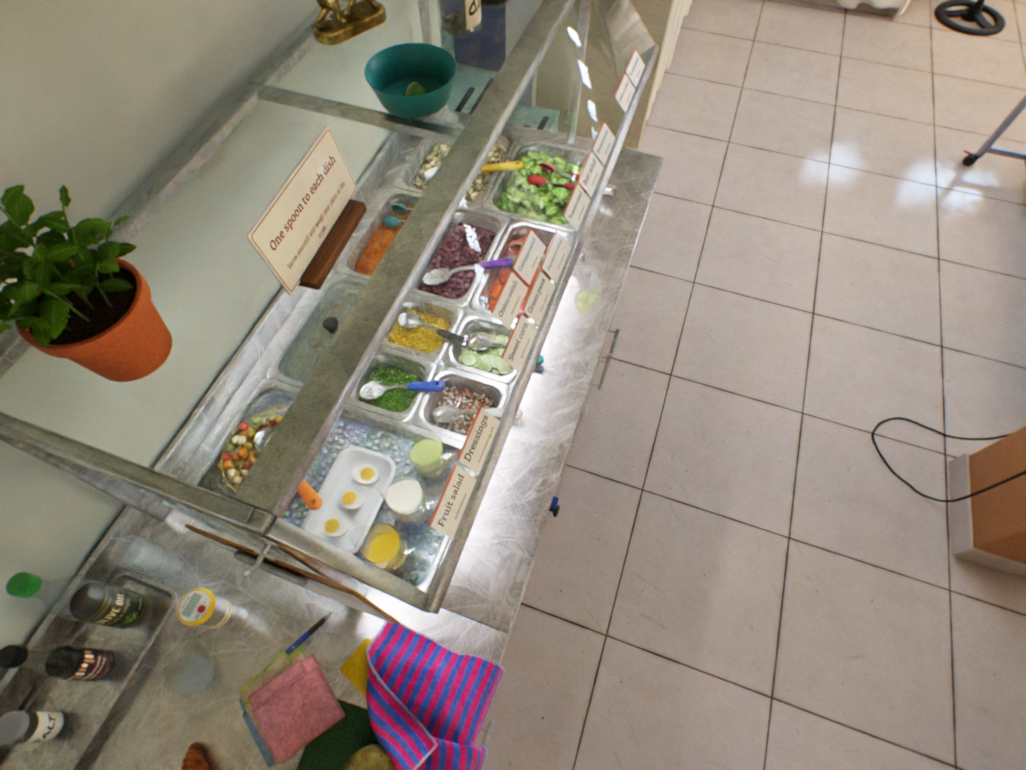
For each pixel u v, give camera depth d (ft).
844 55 10.859
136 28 2.553
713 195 8.930
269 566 2.066
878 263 8.203
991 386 7.161
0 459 2.548
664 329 7.627
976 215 8.684
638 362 7.364
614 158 3.660
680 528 6.265
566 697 5.444
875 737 5.270
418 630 3.137
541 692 5.467
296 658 3.054
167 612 3.122
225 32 3.022
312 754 2.843
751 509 6.370
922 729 5.300
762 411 6.995
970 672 5.538
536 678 5.527
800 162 9.315
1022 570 5.855
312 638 3.119
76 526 3.057
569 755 5.209
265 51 3.335
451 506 2.417
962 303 7.829
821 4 11.797
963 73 10.548
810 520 6.304
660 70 9.310
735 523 6.291
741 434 6.839
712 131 9.726
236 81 3.194
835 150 9.462
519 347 2.834
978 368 7.296
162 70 2.737
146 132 2.755
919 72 10.569
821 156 9.387
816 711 5.377
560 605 5.865
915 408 7.007
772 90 10.307
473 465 2.530
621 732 5.298
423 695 2.867
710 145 9.540
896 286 7.986
